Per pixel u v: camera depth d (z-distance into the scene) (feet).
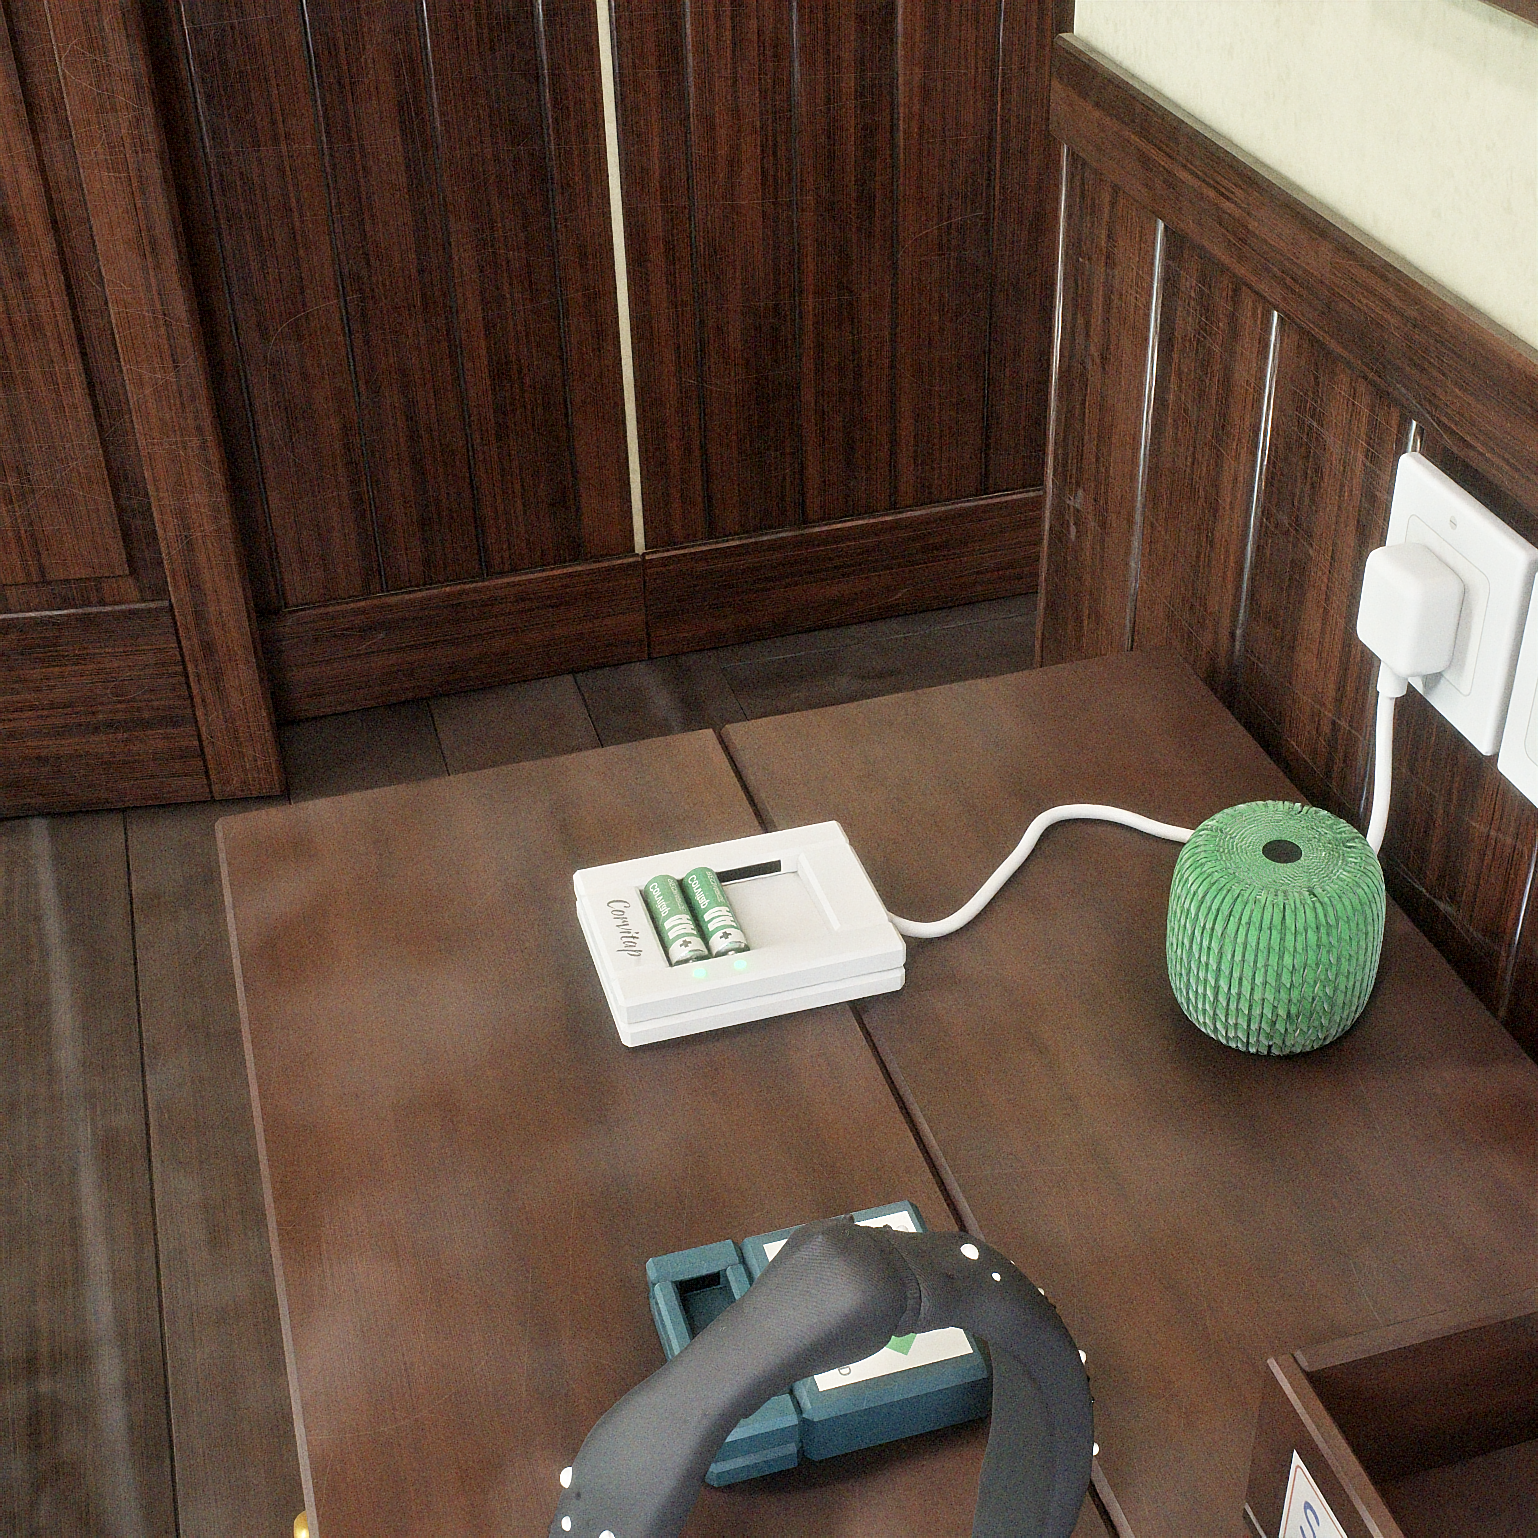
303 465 7.516
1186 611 3.400
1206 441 3.220
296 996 2.694
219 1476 5.253
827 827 2.825
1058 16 7.399
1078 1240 2.324
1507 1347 1.959
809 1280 1.566
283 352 7.273
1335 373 2.811
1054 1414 1.749
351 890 2.870
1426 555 2.542
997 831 2.940
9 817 7.576
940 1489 2.066
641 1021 2.580
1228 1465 2.080
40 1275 5.806
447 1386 2.184
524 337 7.488
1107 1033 2.596
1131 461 3.497
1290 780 3.151
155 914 7.096
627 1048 2.597
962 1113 2.489
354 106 6.895
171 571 7.051
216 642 7.218
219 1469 5.270
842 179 7.502
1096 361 3.561
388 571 7.834
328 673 7.955
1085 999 2.648
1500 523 2.453
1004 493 8.407
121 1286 5.766
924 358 7.978
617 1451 1.570
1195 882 2.472
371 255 7.176
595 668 8.291
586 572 8.030
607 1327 2.242
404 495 7.687
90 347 6.618
